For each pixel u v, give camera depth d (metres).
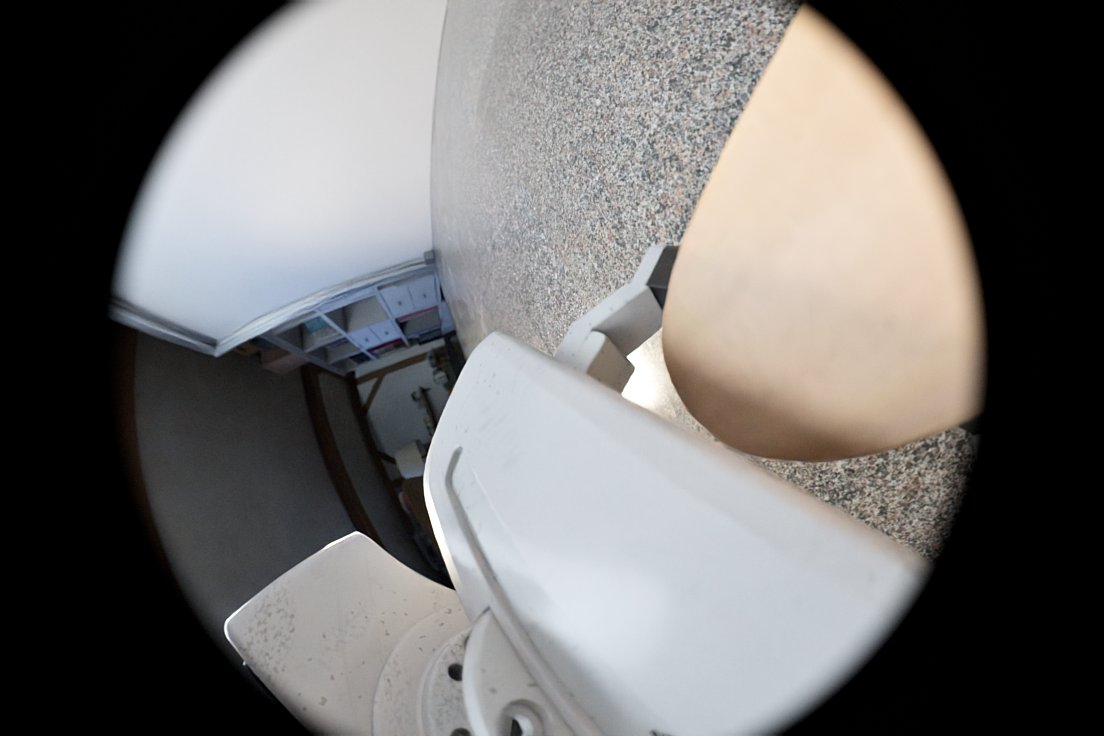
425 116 0.290
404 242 0.633
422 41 0.141
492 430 0.060
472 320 0.465
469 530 0.054
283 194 0.245
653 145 0.065
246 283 0.332
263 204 0.224
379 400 3.047
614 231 0.103
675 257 0.053
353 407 2.855
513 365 0.065
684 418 0.104
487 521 0.051
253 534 0.500
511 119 0.126
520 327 0.250
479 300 0.365
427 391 3.370
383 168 0.358
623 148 0.076
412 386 3.299
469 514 0.056
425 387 3.373
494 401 0.065
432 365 3.289
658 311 0.062
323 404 1.853
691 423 0.101
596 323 0.061
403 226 0.567
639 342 0.070
